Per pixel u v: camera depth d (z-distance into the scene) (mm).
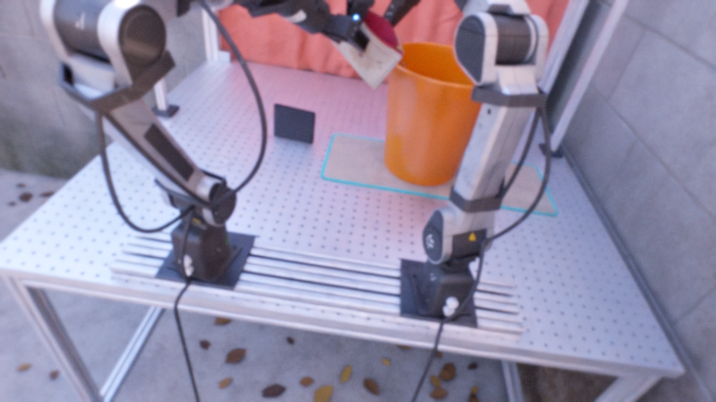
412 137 919
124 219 436
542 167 1176
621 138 1059
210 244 640
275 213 864
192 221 626
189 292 682
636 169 981
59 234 740
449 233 588
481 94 474
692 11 874
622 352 705
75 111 1790
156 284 682
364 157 1077
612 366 698
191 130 1072
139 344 1194
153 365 1375
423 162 953
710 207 753
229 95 1257
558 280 823
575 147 1288
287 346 1499
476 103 858
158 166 458
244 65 427
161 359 1395
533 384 1304
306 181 966
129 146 466
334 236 834
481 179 537
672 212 845
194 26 1523
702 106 809
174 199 610
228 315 715
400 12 750
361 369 1468
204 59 1598
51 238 730
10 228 1746
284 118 1065
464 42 483
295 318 687
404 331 682
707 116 793
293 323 716
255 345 1484
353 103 1328
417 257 820
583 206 1044
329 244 815
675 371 691
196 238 614
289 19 628
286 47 1453
